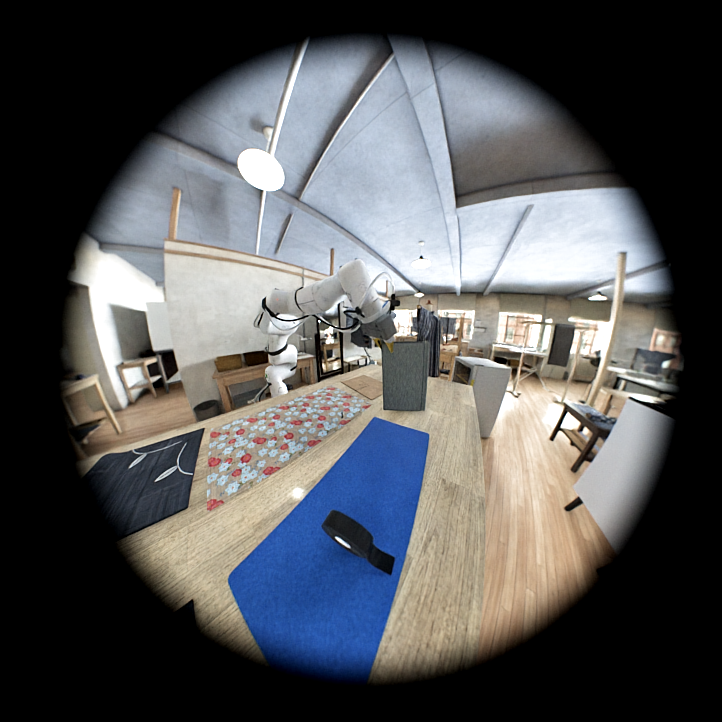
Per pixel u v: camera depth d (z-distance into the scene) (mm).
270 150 529
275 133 427
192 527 102
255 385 1708
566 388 1511
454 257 2235
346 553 134
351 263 260
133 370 1143
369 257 2612
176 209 593
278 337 553
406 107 377
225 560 86
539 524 390
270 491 213
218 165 507
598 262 956
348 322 2711
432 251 2347
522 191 669
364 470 293
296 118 408
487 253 1991
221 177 594
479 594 69
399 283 4585
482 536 136
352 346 3386
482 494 207
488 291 3724
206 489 169
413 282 4356
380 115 438
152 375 1545
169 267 709
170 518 94
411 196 1177
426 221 1563
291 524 163
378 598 82
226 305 1267
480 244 1799
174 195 527
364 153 726
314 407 560
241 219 1245
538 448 915
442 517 182
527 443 1016
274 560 108
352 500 221
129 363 959
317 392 702
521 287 2998
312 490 232
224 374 1060
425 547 140
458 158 656
